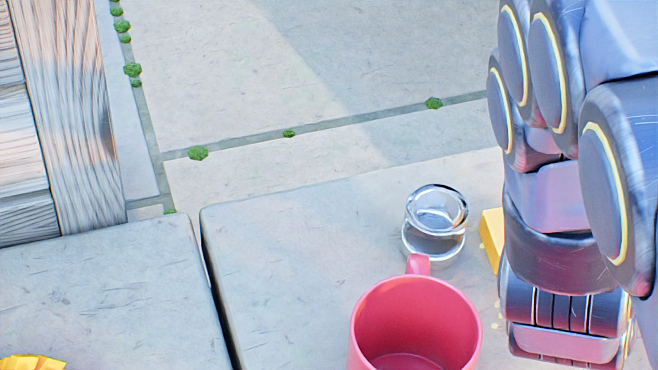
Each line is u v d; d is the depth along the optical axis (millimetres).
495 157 969
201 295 881
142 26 1823
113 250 903
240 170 1664
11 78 788
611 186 294
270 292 884
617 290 516
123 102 1730
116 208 920
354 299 883
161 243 908
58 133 840
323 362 851
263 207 931
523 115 413
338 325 869
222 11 1849
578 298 521
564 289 506
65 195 892
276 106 1736
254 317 871
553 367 855
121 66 1772
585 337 539
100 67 804
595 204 306
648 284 296
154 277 889
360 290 888
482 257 910
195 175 1656
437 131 1719
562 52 332
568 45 330
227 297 882
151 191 1635
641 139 286
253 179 1655
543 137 423
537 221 476
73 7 757
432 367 847
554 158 451
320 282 891
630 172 285
